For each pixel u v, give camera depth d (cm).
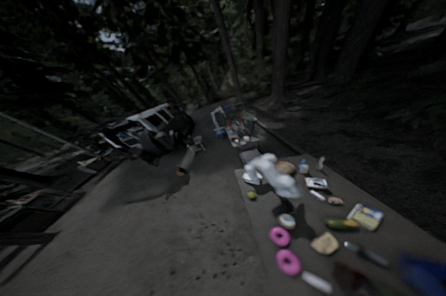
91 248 180.9
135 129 283.8
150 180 296.8
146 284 123.2
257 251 118.3
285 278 49.1
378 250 47.9
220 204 176.9
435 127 135.1
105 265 152.7
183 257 133.6
